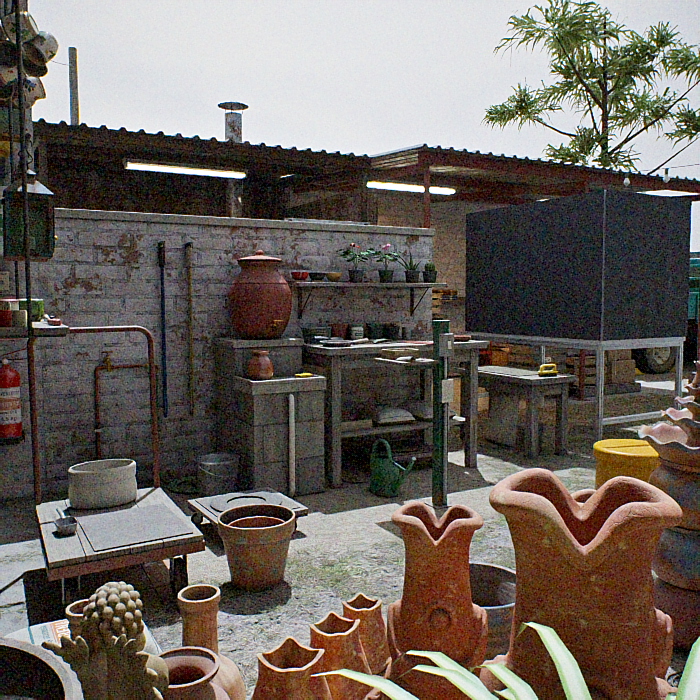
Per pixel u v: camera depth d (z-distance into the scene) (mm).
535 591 779
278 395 3655
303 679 1531
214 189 8151
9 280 3609
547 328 5213
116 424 3922
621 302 4834
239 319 3897
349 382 4637
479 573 1911
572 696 564
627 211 4801
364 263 4633
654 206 4935
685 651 2107
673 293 5111
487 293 5803
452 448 4929
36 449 2796
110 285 3853
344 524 3291
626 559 738
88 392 3834
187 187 7994
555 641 625
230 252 4180
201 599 1706
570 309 4992
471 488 3901
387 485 3726
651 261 4957
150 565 2785
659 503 738
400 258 4772
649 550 747
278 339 3973
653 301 5003
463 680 584
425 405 4431
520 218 5416
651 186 7480
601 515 832
